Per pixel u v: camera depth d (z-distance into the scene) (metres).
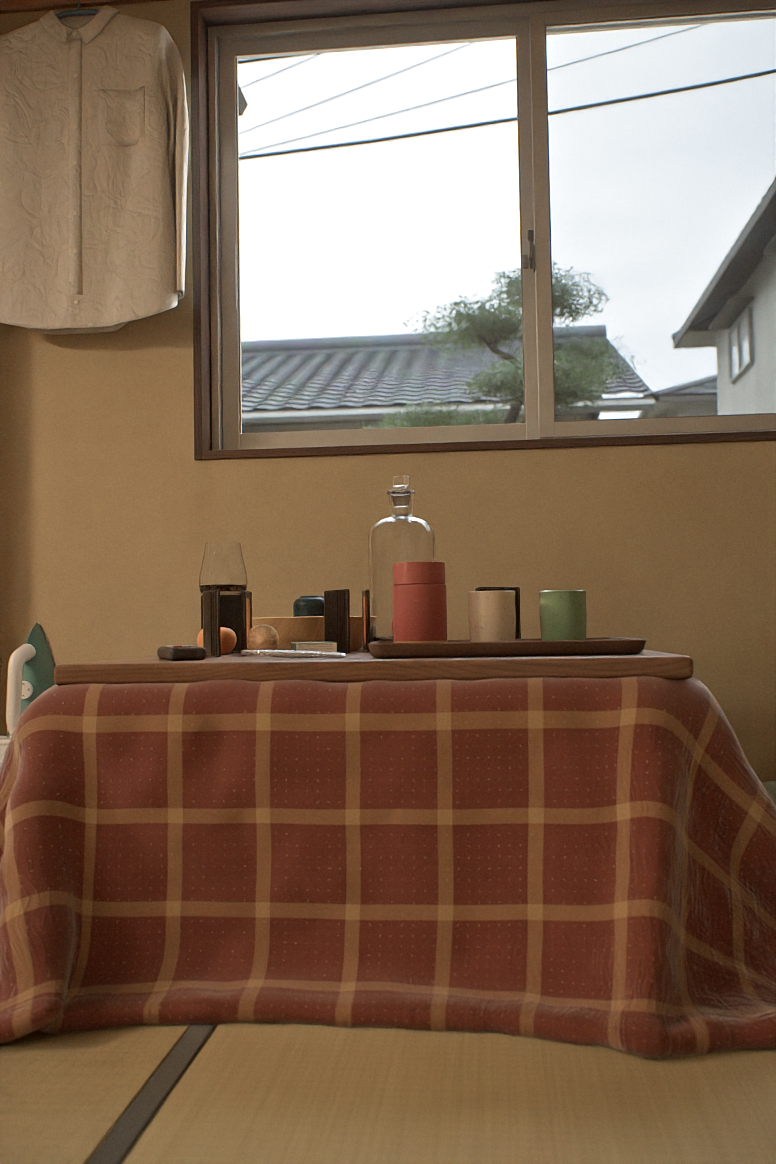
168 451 2.431
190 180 2.452
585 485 2.329
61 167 2.402
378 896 1.220
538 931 1.173
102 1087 0.990
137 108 2.391
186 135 2.372
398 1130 0.895
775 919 1.201
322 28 2.502
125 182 2.393
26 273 2.393
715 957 1.155
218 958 1.214
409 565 1.424
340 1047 1.075
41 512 2.457
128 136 2.400
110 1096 0.971
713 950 1.159
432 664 1.280
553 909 1.174
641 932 1.107
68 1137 0.893
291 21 2.511
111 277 2.382
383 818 1.237
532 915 1.180
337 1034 1.110
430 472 2.366
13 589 2.456
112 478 2.442
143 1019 1.141
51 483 2.457
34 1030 1.089
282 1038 1.102
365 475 2.381
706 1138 0.873
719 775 1.229
